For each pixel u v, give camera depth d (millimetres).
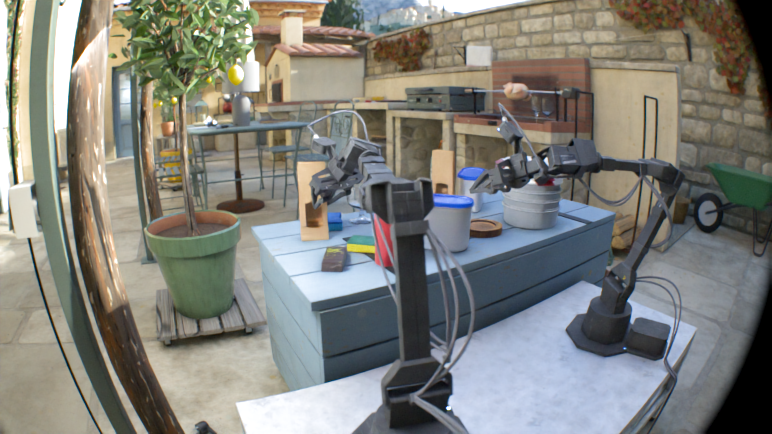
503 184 751
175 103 4237
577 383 635
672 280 1593
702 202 2211
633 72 2057
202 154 2625
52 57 467
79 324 539
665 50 2655
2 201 3131
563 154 708
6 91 3429
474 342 850
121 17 1097
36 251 2201
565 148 716
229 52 1279
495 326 909
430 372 510
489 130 2791
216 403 1062
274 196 3891
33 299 1527
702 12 2044
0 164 3119
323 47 5517
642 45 2898
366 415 634
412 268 538
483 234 1017
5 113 3454
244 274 2083
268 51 7255
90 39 502
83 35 496
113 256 574
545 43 4106
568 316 903
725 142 2177
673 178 647
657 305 1393
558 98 2642
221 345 1399
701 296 1342
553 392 627
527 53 4416
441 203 910
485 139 3200
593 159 696
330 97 5434
